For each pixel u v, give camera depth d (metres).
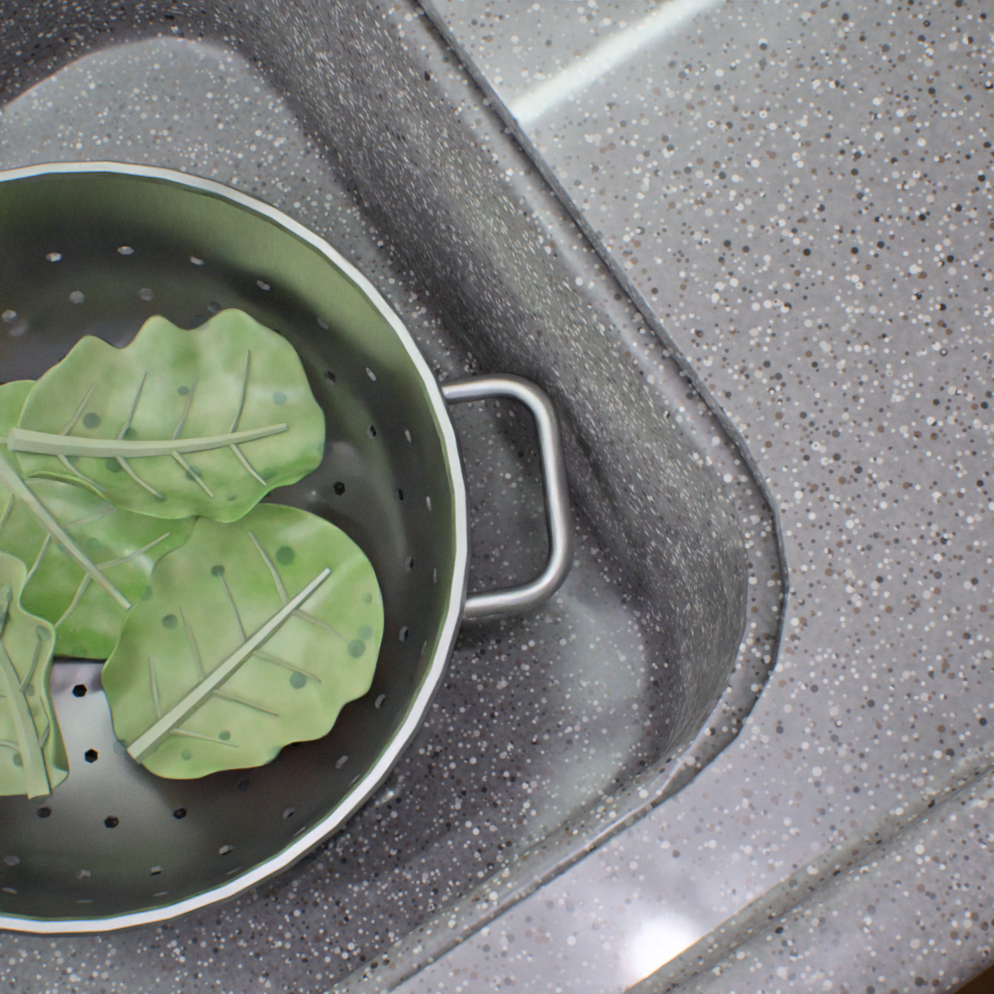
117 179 0.710
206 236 0.734
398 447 0.750
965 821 0.534
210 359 0.758
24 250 0.746
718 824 0.564
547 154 0.597
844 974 0.527
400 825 0.767
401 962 0.571
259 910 0.762
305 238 0.701
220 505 0.730
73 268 0.759
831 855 0.562
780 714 0.569
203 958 0.760
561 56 0.602
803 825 0.564
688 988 0.530
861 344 0.586
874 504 0.578
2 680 0.734
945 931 0.529
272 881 0.764
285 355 0.753
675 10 0.603
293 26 0.733
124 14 0.813
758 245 0.591
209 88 0.816
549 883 0.562
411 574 0.748
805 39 0.601
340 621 0.745
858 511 0.578
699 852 0.563
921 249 0.590
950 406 0.583
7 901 0.696
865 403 0.583
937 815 0.536
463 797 0.768
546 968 0.558
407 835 0.766
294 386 0.756
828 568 0.575
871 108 0.598
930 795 0.563
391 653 0.746
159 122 0.814
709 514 0.617
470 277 0.717
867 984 0.527
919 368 0.585
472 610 0.684
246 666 0.753
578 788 0.768
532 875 0.575
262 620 0.754
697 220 0.593
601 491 0.731
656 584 0.739
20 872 0.729
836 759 0.567
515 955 0.559
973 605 0.573
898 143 0.596
